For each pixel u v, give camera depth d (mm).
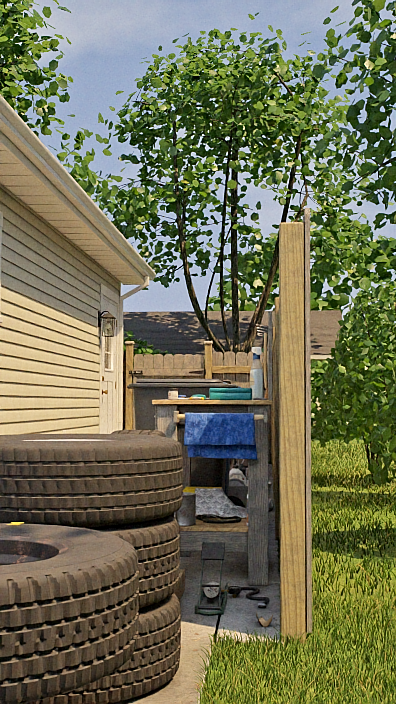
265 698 2306
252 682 2460
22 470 2265
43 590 1464
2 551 1921
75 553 1632
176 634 2503
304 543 2946
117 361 11135
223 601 3454
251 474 3841
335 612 3220
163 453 2435
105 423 10410
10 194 6561
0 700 1425
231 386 4810
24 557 1899
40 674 1462
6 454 2282
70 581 1508
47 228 7662
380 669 2574
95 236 8301
